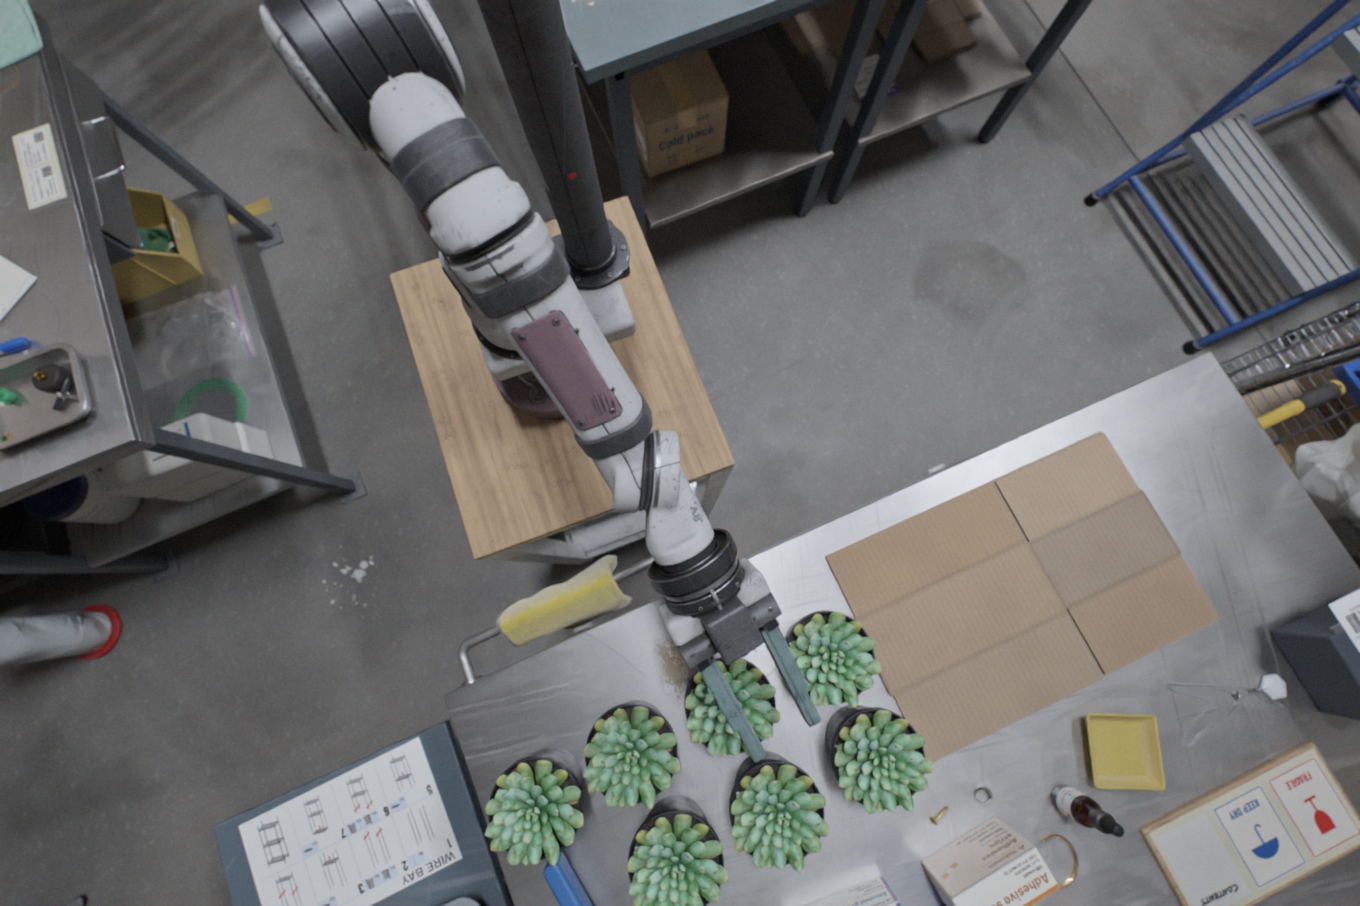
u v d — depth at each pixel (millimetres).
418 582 1672
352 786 868
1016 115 1983
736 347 1815
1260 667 760
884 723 663
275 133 1996
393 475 1739
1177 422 831
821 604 782
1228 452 821
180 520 1476
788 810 635
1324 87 1995
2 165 1101
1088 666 756
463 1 2107
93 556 1459
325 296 1865
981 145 1960
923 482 816
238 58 2063
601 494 824
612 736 648
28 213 1079
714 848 635
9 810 1556
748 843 634
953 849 706
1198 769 735
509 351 674
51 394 1000
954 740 738
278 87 2036
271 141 1989
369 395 1793
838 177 1803
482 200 282
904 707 747
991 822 718
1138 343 1805
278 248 1903
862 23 1227
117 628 1642
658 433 412
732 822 647
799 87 2015
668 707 757
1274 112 1848
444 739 881
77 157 1140
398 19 254
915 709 747
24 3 1178
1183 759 738
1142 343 1805
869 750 651
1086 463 812
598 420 368
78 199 1096
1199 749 740
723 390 1786
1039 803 729
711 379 1794
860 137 1617
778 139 1627
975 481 816
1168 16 2064
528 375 764
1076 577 779
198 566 1688
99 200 1143
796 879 714
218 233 1648
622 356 867
